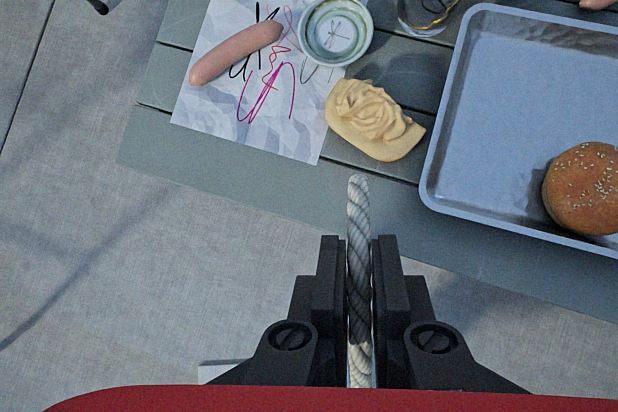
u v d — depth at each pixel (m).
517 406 0.057
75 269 1.272
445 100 0.525
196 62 0.586
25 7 1.380
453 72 0.527
